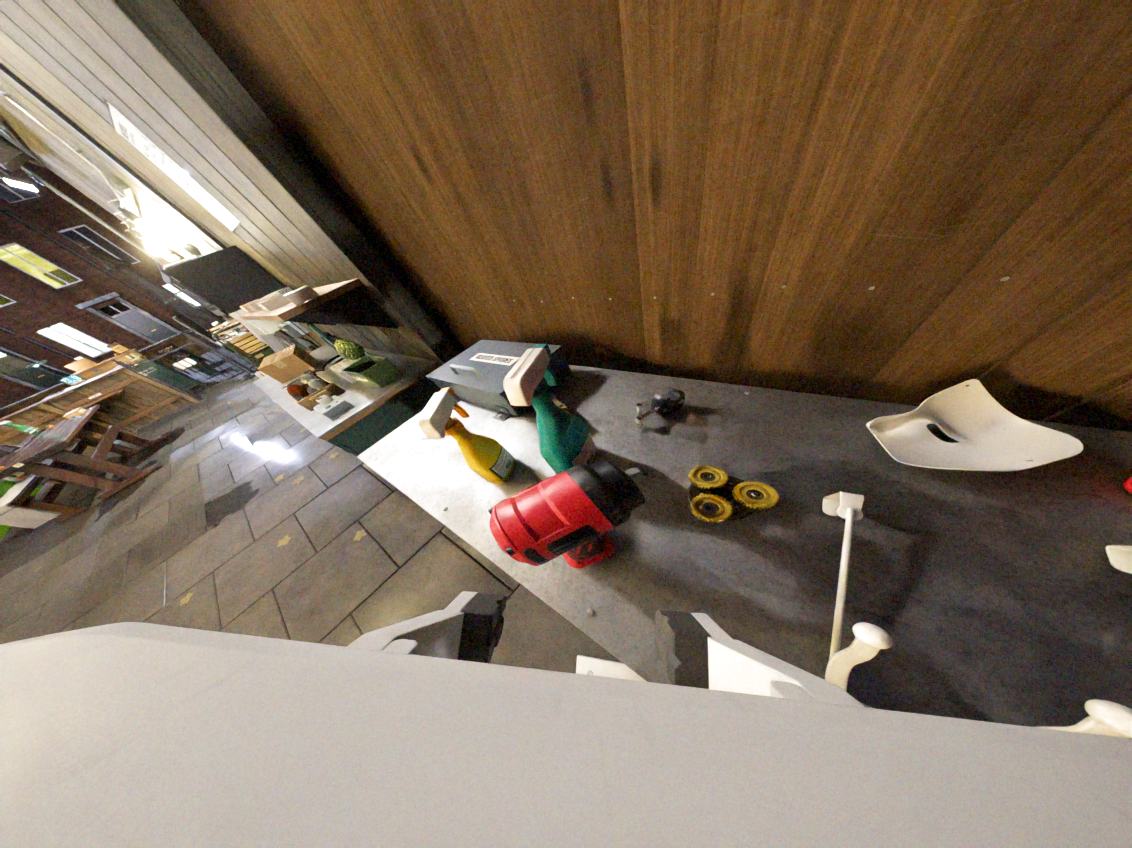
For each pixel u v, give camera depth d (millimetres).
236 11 480
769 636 277
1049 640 229
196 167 785
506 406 632
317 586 1513
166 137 730
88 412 3594
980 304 338
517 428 623
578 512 219
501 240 618
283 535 1889
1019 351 354
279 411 3641
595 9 299
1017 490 302
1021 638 234
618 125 367
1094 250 272
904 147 277
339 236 766
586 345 770
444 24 366
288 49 496
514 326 870
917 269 341
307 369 1567
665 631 83
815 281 401
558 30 321
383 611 1306
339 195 758
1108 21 195
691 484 401
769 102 292
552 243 556
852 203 323
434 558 1430
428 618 74
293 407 1236
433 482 576
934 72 240
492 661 1046
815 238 362
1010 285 314
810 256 379
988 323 349
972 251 310
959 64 233
